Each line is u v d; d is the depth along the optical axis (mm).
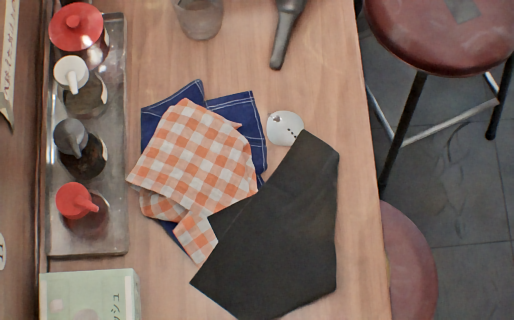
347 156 1044
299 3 1115
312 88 1077
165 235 1017
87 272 954
